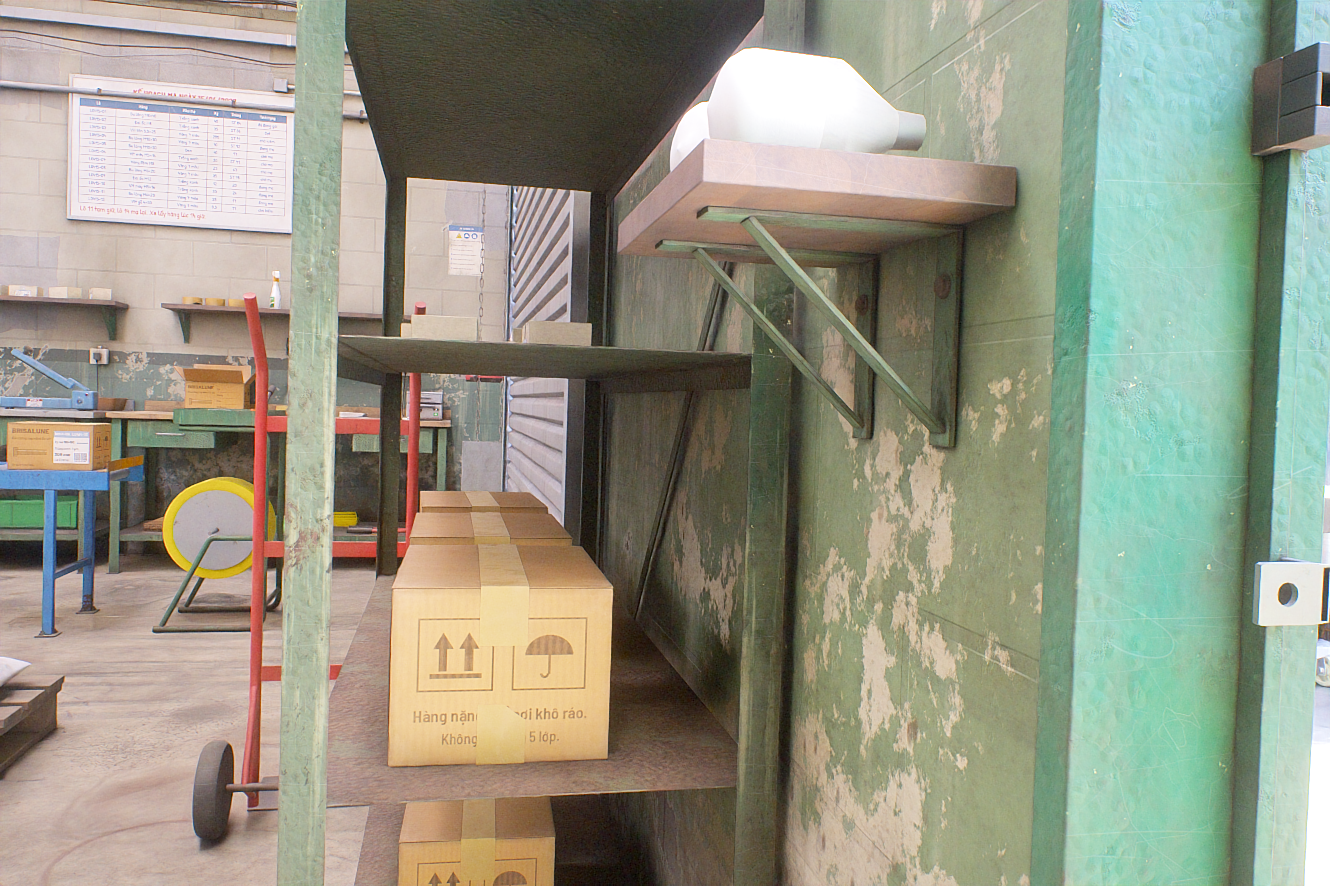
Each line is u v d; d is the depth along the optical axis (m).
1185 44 0.551
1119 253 0.547
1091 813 0.555
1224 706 0.571
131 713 2.959
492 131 1.708
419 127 1.698
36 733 2.704
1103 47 0.541
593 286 2.178
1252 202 0.564
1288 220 0.548
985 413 0.654
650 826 1.651
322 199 0.886
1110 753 0.556
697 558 1.391
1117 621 0.554
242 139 5.840
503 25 1.224
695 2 1.135
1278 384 0.550
